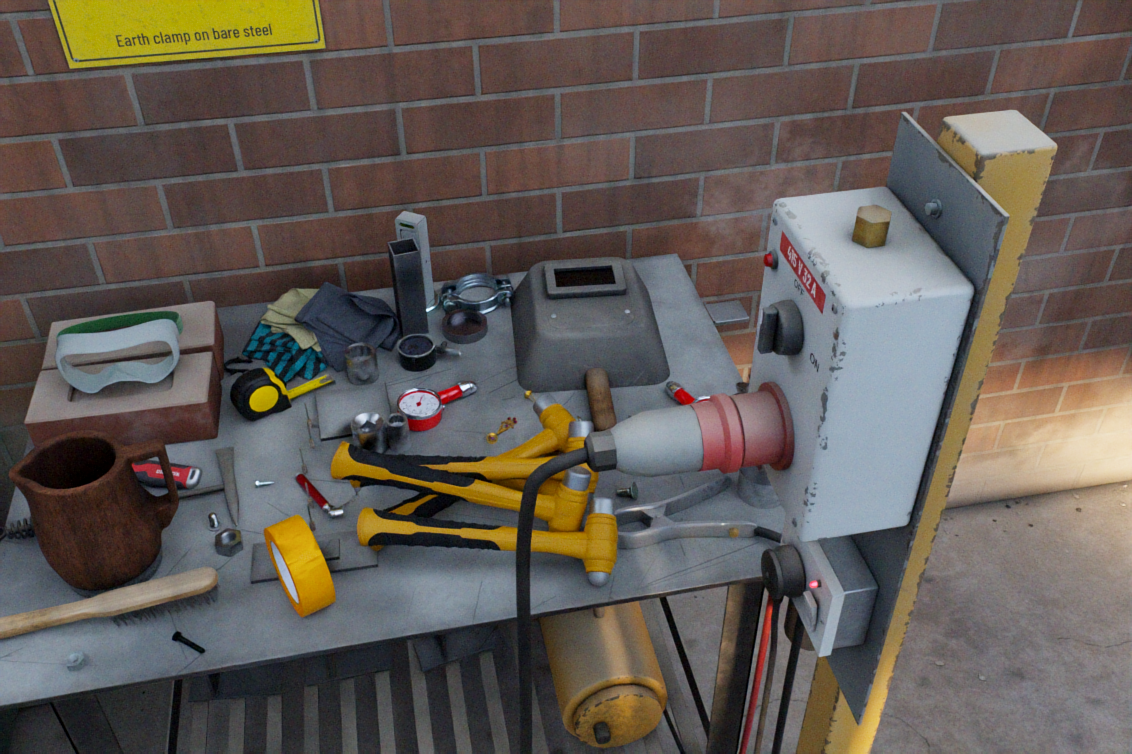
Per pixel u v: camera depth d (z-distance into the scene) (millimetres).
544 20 1561
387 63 1554
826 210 848
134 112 1526
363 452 1282
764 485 1355
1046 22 1731
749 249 1893
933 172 809
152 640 1231
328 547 1320
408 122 1617
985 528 2424
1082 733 2030
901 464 871
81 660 1199
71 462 1259
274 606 1266
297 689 2112
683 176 1772
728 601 1416
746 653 1499
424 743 1758
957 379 815
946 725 2043
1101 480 2515
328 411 1523
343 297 1661
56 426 1427
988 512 2462
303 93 1557
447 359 1621
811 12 1638
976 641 2190
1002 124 784
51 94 1489
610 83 1643
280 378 1524
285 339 1639
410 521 1276
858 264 789
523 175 1712
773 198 1836
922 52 1719
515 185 1720
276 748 1753
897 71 1731
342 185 1660
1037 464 2431
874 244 805
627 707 1646
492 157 1681
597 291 1608
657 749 1747
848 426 830
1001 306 846
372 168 1652
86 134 1532
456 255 1780
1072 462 2451
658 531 1324
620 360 1557
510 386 1572
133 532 1239
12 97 1481
